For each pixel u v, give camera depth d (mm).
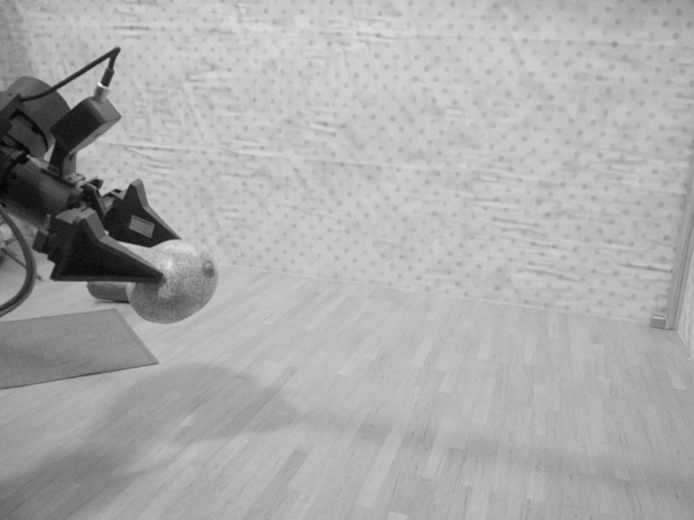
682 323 1002
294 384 770
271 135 1171
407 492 572
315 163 1159
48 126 592
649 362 895
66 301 1007
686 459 647
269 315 998
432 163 1100
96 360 798
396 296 1128
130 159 1264
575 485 595
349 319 1001
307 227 1190
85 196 590
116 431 643
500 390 784
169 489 556
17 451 596
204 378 772
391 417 705
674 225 1013
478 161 1078
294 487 570
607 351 927
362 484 580
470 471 610
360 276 1182
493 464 623
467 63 1048
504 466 621
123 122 1251
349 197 1155
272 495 557
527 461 631
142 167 1261
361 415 705
